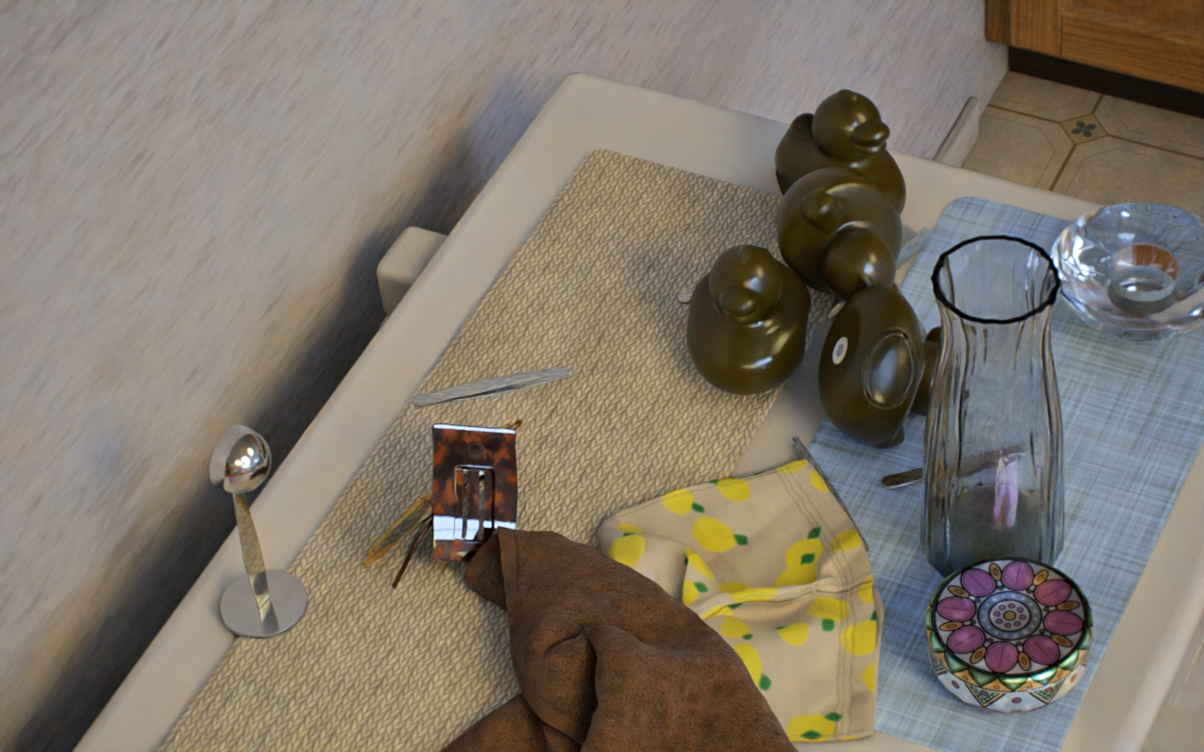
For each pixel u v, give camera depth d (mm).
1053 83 3340
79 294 1720
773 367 1810
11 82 1600
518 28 2164
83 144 1682
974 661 1630
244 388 1932
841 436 1808
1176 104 3283
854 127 1882
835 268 1810
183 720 1692
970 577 1671
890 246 1850
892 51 2966
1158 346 1839
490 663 1704
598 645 1639
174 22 1735
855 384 1759
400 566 1759
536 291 1910
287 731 1681
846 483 1782
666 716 1631
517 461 1810
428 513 1787
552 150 2009
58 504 1760
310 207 1949
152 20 1713
